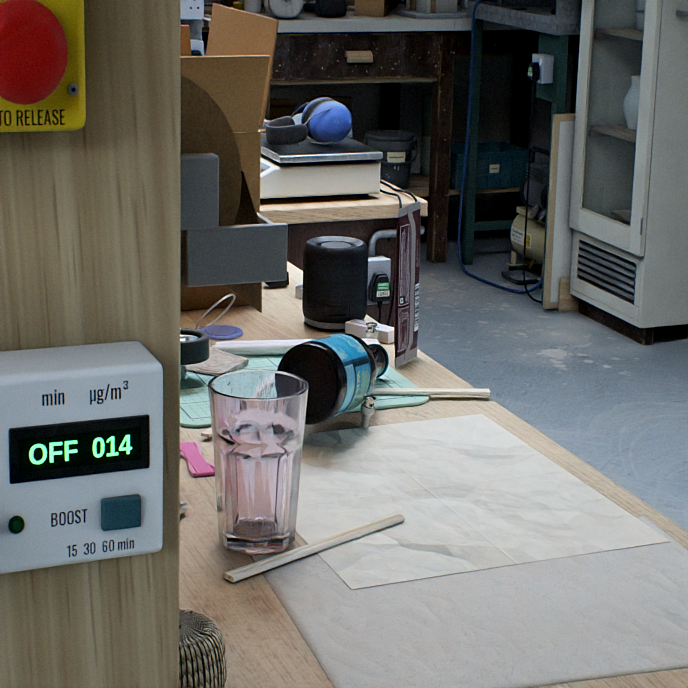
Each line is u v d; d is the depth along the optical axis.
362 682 1.185
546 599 1.330
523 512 1.506
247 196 1.080
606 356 5.569
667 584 1.368
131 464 0.810
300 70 6.393
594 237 5.915
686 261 5.683
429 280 6.511
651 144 5.533
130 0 0.809
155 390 0.808
